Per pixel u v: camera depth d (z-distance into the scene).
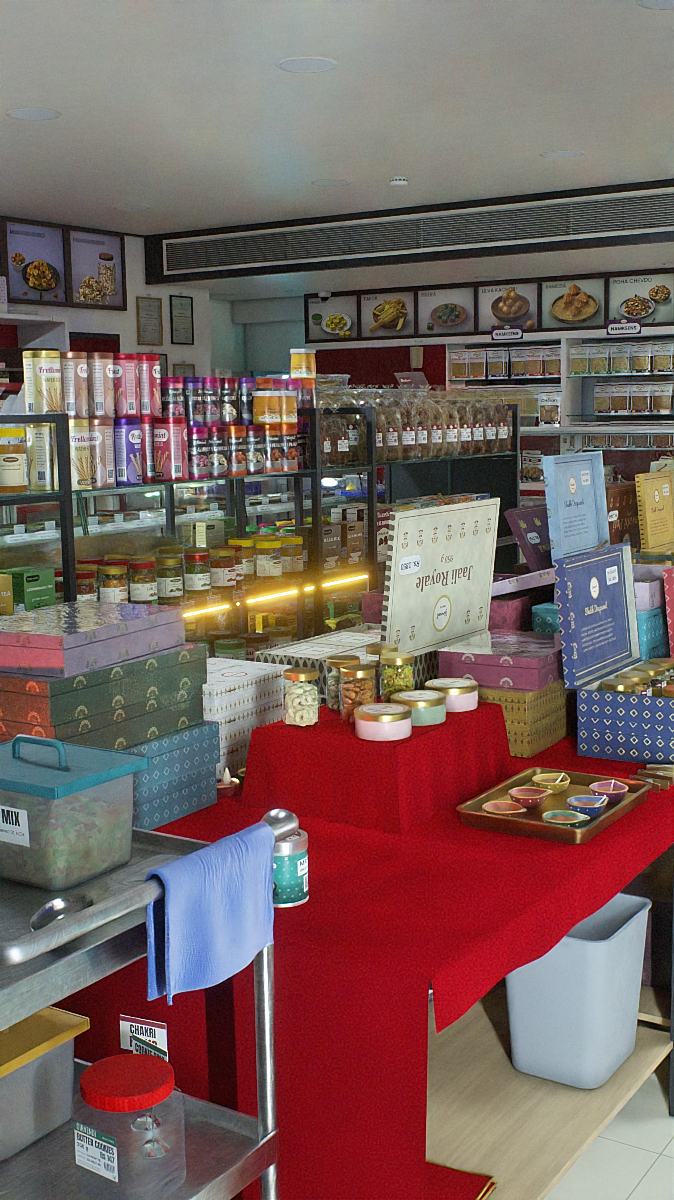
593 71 5.020
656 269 9.204
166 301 9.760
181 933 1.435
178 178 7.186
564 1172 2.293
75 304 8.962
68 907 1.506
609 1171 2.564
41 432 3.655
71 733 2.136
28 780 1.620
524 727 2.733
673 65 4.952
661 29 4.467
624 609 3.012
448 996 1.730
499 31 4.456
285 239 8.887
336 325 10.642
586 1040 2.522
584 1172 2.562
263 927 1.558
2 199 7.786
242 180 7.286
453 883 2.030
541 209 7.912
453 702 2.527
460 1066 2.646
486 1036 2.769
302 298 10.935
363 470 4.780
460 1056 2.687
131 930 1.456
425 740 2.357
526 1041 2.591
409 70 4.954
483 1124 2.432
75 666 2.142
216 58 4.733
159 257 9.467
